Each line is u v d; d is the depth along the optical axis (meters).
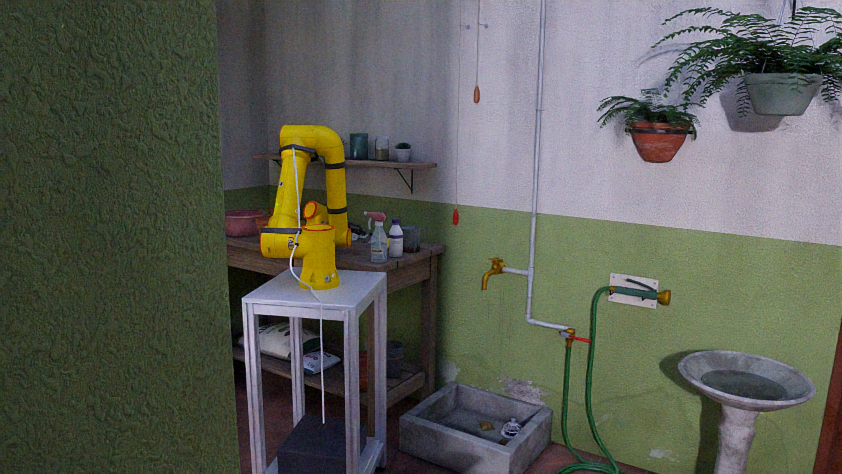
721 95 2.158
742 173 2.163
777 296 2.163
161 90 0.626
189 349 0.698
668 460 2.490
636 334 2.483
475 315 2.905
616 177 2.423
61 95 0.541
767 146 2.103
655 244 2.381
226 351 0.744
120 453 0.637
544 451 2.699
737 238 2.208
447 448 2.536
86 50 0.555
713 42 1.682
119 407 0.630
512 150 2.657
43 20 0.519
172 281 0.667
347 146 3.172
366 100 3.054
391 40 2.911
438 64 2.790
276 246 2.140
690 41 2.185
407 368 3.049
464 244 2.874
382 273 2.371
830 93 1.897
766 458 2.270
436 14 2.752
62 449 0.582
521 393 2.834
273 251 2.150
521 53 2.558
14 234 0.523
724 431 2.009
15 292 0.529
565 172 2.539
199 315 0.704
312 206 2.470
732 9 2.090
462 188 2.829
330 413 3.027
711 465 2.393
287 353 3.089
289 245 2.133
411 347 3.157
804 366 2.147
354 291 2.126
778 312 2.169
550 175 2.578
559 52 2.466
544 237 2.641
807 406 2.161
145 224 0.631
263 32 3.359
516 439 2.477
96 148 0.576
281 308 2.015
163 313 0.663
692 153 2.248
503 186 2.710
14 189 0.518
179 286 0.676
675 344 2.400
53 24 0.526
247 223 3.025
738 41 1.737
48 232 0.548
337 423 2.431
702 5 2.141
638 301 2.438
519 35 2.549
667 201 2.328
